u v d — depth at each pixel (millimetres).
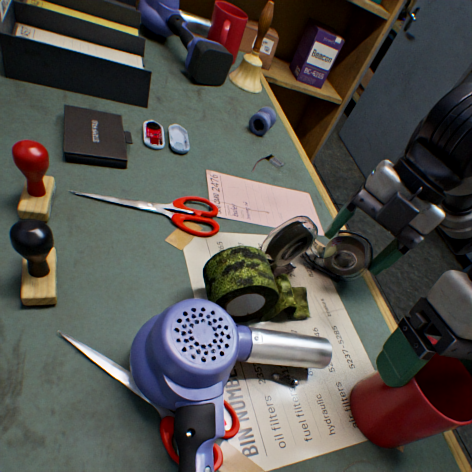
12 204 362
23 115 448
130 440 276
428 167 355
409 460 361
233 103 695
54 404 270
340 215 419
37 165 323
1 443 243
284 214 533
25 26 518
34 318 303
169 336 237
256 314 375
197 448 235
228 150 583
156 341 240
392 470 347
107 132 465
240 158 582
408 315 2061
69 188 404
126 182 446
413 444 375
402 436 325
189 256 411
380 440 346
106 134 462
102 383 293
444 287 271
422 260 2499
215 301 332
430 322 279
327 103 1729
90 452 261
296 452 321
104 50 565
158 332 241
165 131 547
